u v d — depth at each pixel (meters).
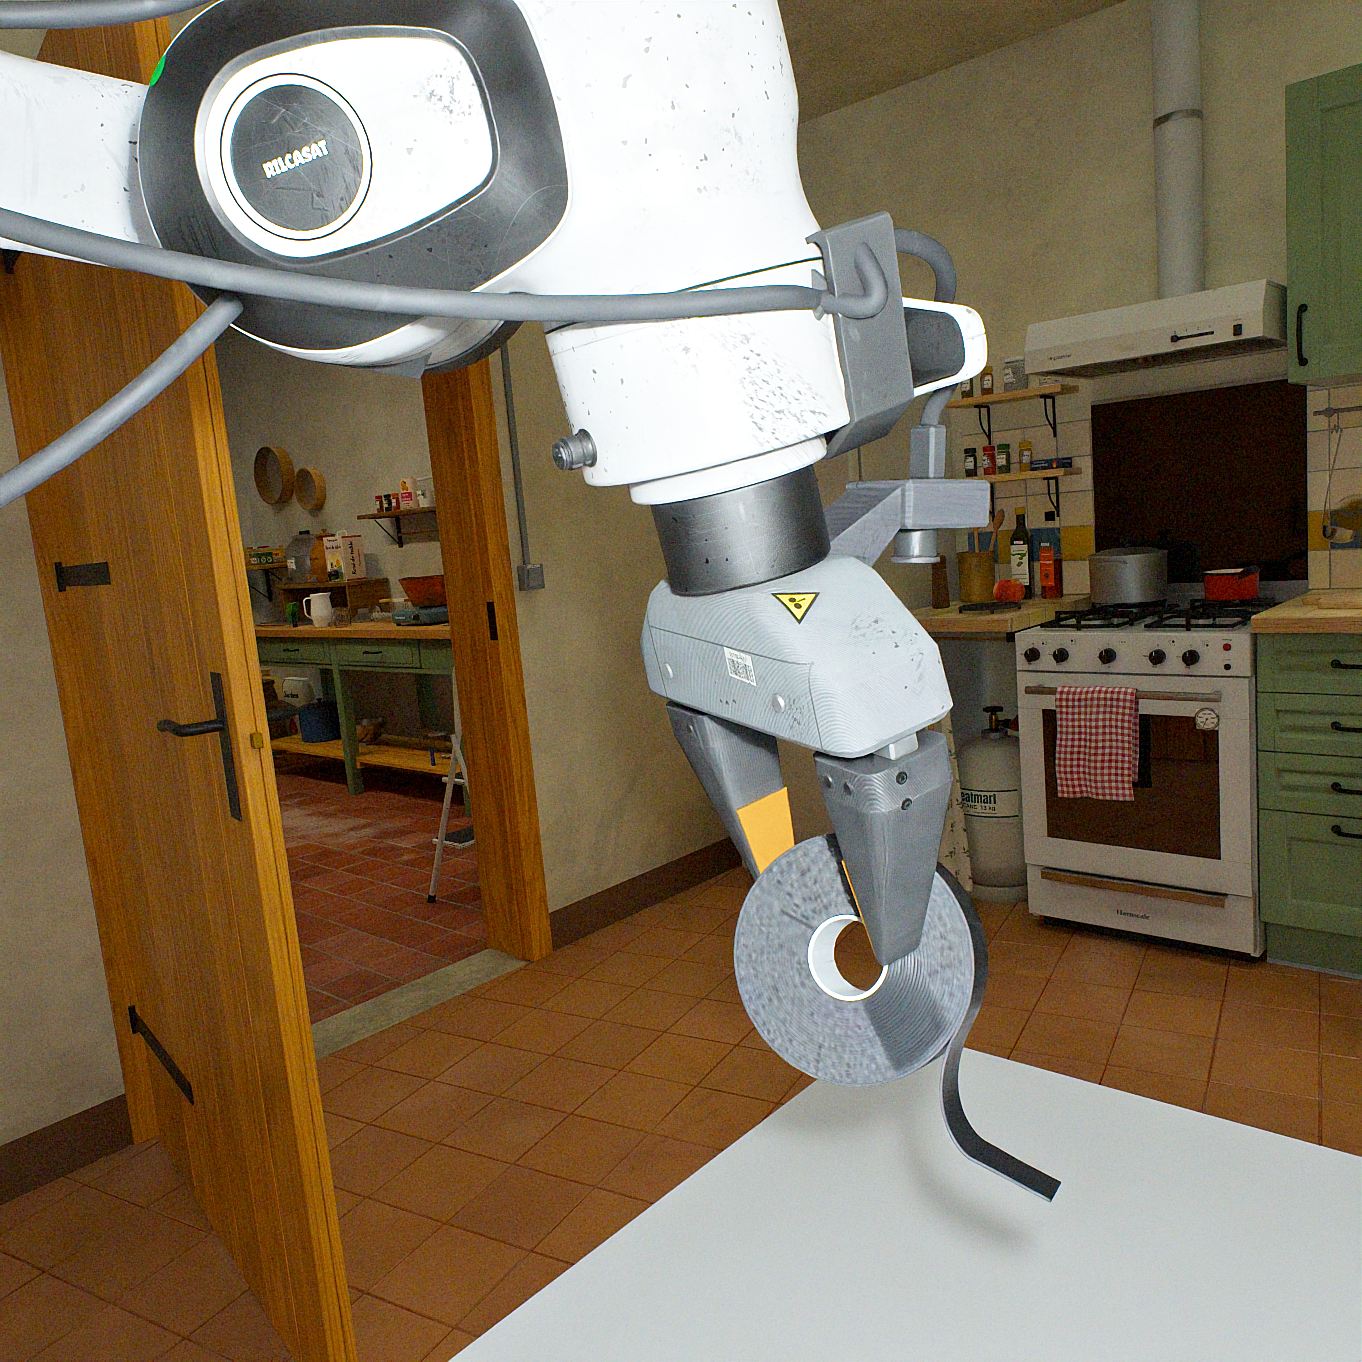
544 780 3.247
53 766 2.259
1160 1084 2.279
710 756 0.397
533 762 3.213
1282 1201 0.769
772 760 0.407
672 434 0.299
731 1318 0.704
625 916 3.517
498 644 3.093
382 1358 1.702
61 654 2.253
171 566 1.544
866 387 0.313
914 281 3.707
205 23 0.268
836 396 0.311
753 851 0.407
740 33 0.280
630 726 3.509
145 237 0.383
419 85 0.261
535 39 0.272
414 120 0.263
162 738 1.758
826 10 3.029
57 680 2.250
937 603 3.441
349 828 4.957
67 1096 2.297
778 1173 0.853
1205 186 3.075
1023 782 3.069
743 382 0.295
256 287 0.254
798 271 0.298
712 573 0.329
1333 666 2.539
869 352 0.309
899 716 0.306
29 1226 2.130
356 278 0.275
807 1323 0.694
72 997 2.299
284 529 6.762
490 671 3.124
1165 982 2.738
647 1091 2.432
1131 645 2.813
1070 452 3.438
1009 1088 0.946
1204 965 2.817
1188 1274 0.707
